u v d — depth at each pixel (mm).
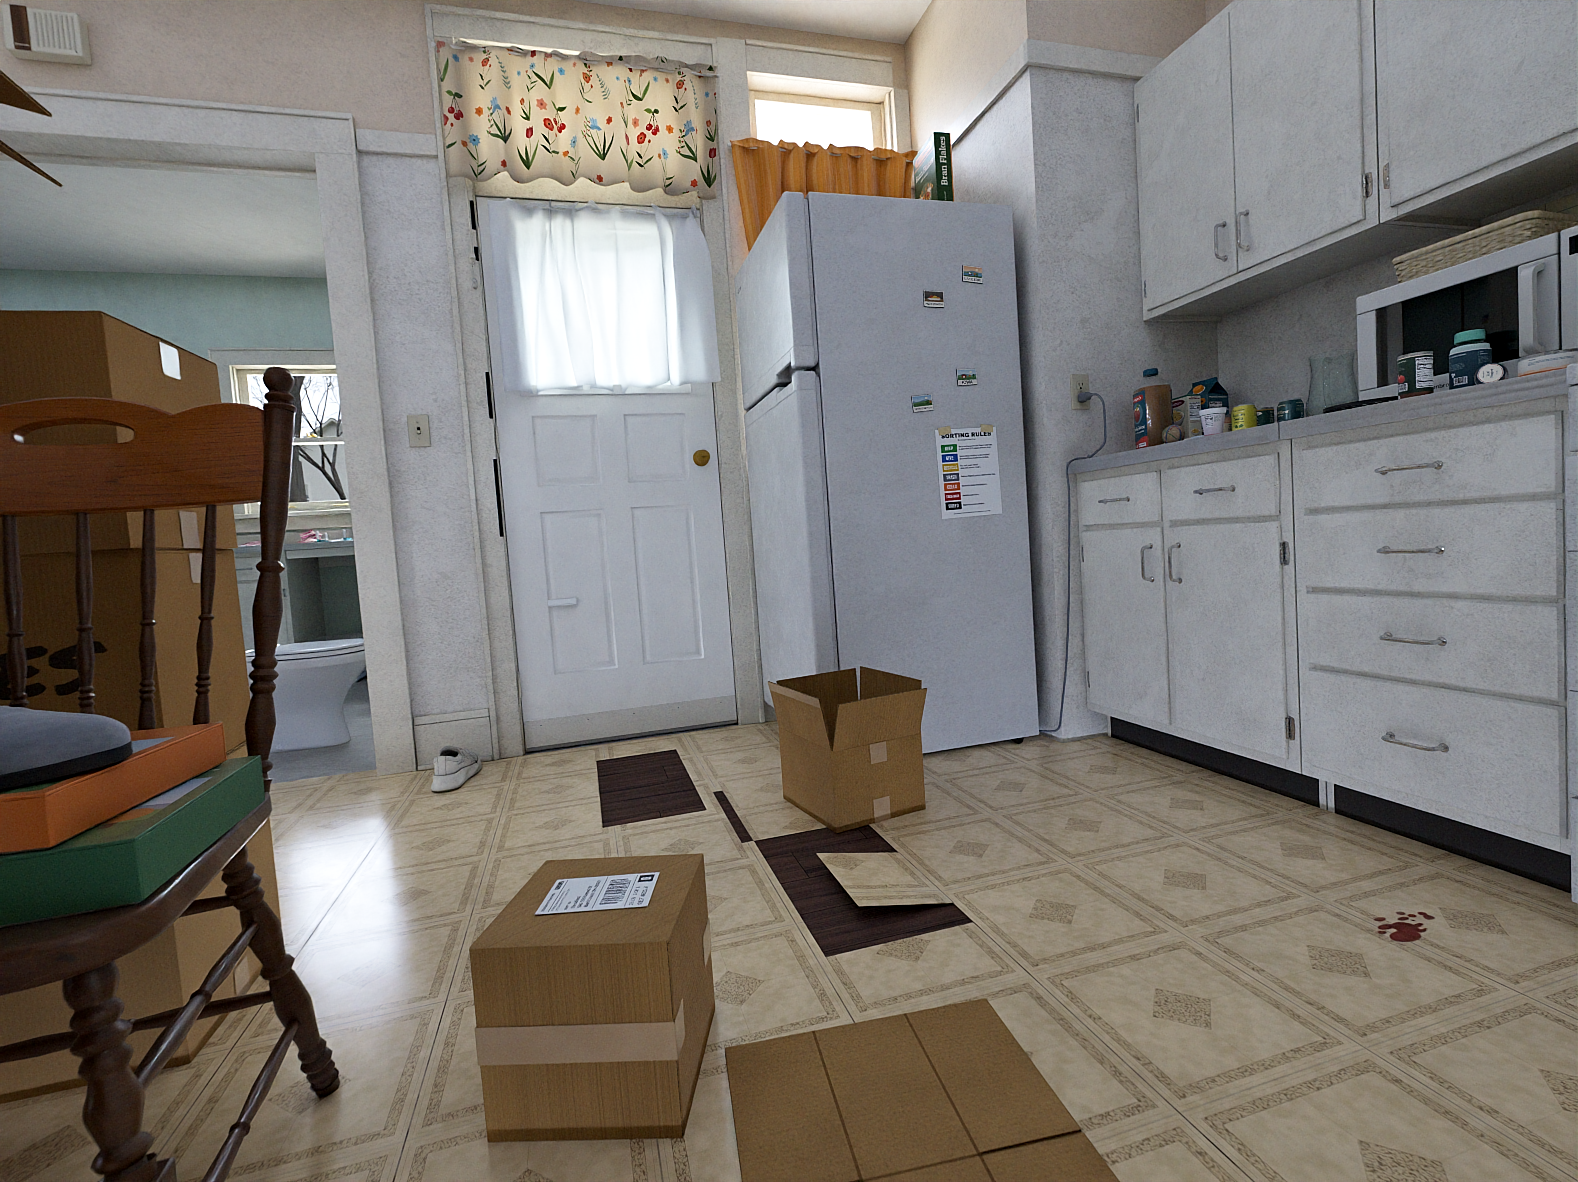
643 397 2808
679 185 2767
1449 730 1397
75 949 578
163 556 1139
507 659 2681
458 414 2626
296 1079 1057
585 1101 908
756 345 2567
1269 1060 965
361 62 2504
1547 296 1363
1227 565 1845
